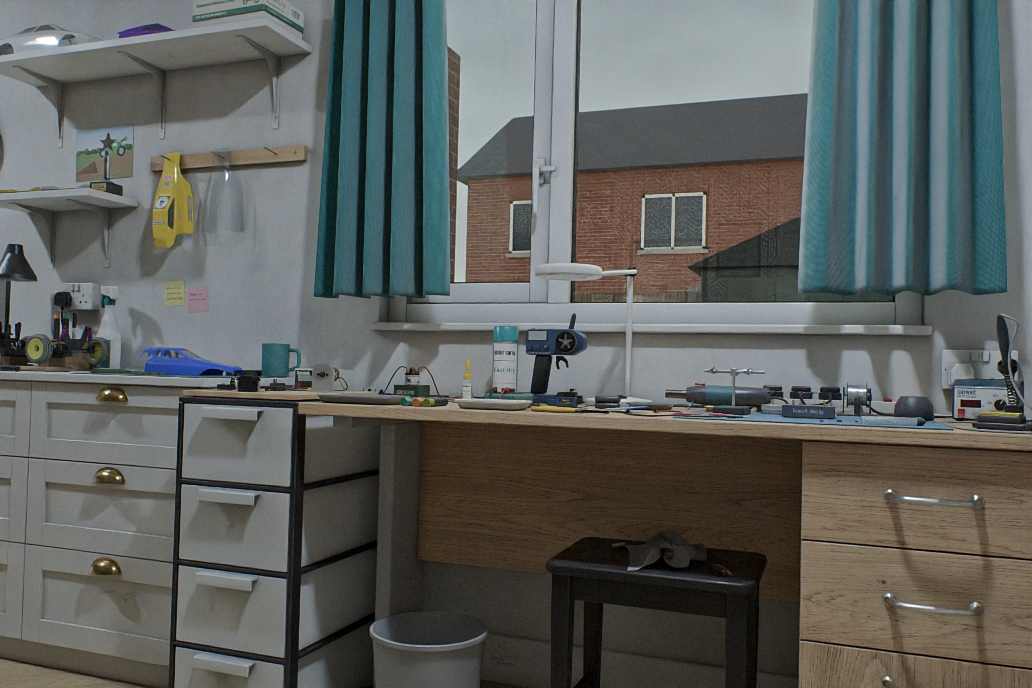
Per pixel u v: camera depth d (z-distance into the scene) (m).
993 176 1.833
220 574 1.888
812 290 1.903
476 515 2.127
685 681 2.094
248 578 1.860
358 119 2.352
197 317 2.667
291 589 1.840
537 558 2.068
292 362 2.539
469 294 2.427
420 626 1.939
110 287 2.673
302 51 2.539
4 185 2.977
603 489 2.017
